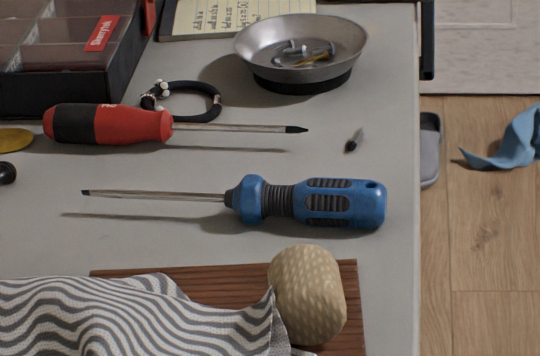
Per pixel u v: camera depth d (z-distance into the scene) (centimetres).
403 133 90.6
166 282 74.0
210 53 104.7
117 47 95.9
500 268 202.4
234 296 73.5
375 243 78.4
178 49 105.8
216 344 67.8
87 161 89.7
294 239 79.3
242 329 68.4
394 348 69.1
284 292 67.0
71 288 67.7
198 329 68.7
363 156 88.0
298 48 99.7
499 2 243.9
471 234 211.7
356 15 110.0
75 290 67.5
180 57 104.3
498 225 213.6
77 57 98.7
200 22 109.0
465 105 253.1
